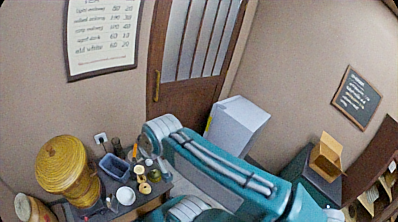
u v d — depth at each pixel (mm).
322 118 990
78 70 491
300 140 1217
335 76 797
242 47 1400
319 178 710
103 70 595
